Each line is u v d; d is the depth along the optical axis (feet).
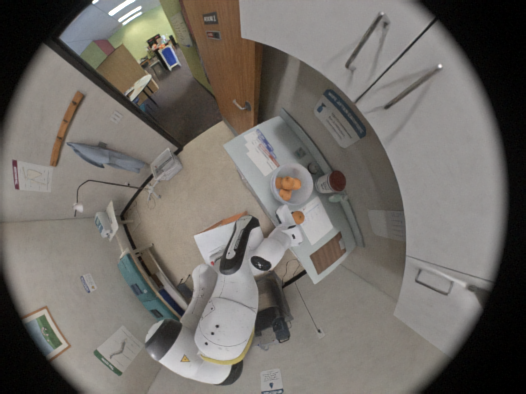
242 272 0.679
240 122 3.332
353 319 1.234
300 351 1.205
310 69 0.856
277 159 2.236
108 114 1.118
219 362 0.174
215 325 0.334
